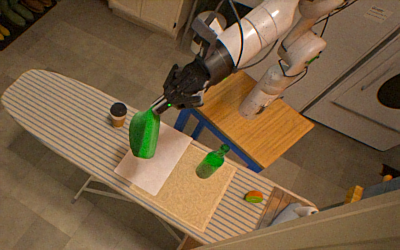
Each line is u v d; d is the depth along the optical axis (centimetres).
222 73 43.5
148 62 222.9
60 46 229.9
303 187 178.4
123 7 224.9
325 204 173.7
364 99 162.4
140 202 83.8
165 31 222.2
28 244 162.7
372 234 16.7
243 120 95.5
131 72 218.4
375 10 128.0
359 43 142.1
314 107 188.4
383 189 77.6
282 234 27.0
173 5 197.9
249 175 87.5
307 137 194.2
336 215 23.8
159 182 86.2
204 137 193.8
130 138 64.6
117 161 89.4
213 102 98.6
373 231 16.8
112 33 236.6
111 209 171.8
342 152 189.3
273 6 37.7
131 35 235.7
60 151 90.8
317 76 168.4
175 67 49.7
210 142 192.1
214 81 44.6
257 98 85.9
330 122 190.7
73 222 168.2
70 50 228.0
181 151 90.8
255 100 87.0
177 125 115.7
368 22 133.1
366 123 176.4
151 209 83.0
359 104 166.5
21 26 235.5
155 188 85.4
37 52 226.9
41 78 103.7
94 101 99.4
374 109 163.8
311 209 69.2
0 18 243.1
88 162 89.2
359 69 153.5
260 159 89.2
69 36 234.8
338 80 170.4
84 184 176.0
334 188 178.2
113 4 228.1
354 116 177.2
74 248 161.8
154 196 84.4
